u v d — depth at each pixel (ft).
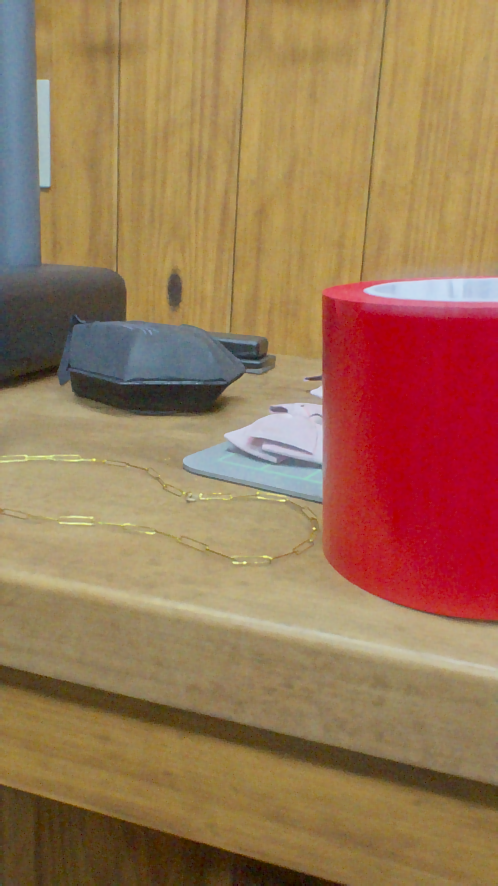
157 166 2.723
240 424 1.630
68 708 1.034
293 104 2.536
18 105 2.012
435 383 0.750
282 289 2.692
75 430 1.499
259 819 0.982
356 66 2.451
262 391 2.005
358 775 0.923
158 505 1.110
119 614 0.833
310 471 1.284
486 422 0.743
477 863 0.903
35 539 0.962
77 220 2.863
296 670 0.784
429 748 0.759
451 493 0.774
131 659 0.843
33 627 0.873
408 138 2.455
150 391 1.631
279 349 2.747
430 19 2.357
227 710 0.820
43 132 2.806
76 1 2.672
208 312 2.794
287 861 0.984
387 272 2.571
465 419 0.748
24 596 0.867
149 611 0.822
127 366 1.615
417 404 0.766
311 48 2.479
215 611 0.808
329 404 0.884
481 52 2.336
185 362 1.645
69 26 2.700
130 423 1.581
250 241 2.687
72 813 1.823
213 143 2.645
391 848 0.933
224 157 2.645
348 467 0.857
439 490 0.778
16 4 1.952
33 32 2.008
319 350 2.704
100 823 1.993
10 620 0.881
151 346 1.637
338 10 2.429
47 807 1.695
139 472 1.258
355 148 2.510
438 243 2.502
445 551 0.794
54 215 2.886
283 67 2.518
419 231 2.511
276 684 0.795
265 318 2.735
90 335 1.726
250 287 2.725
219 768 0.982
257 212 2.655
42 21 2.725
